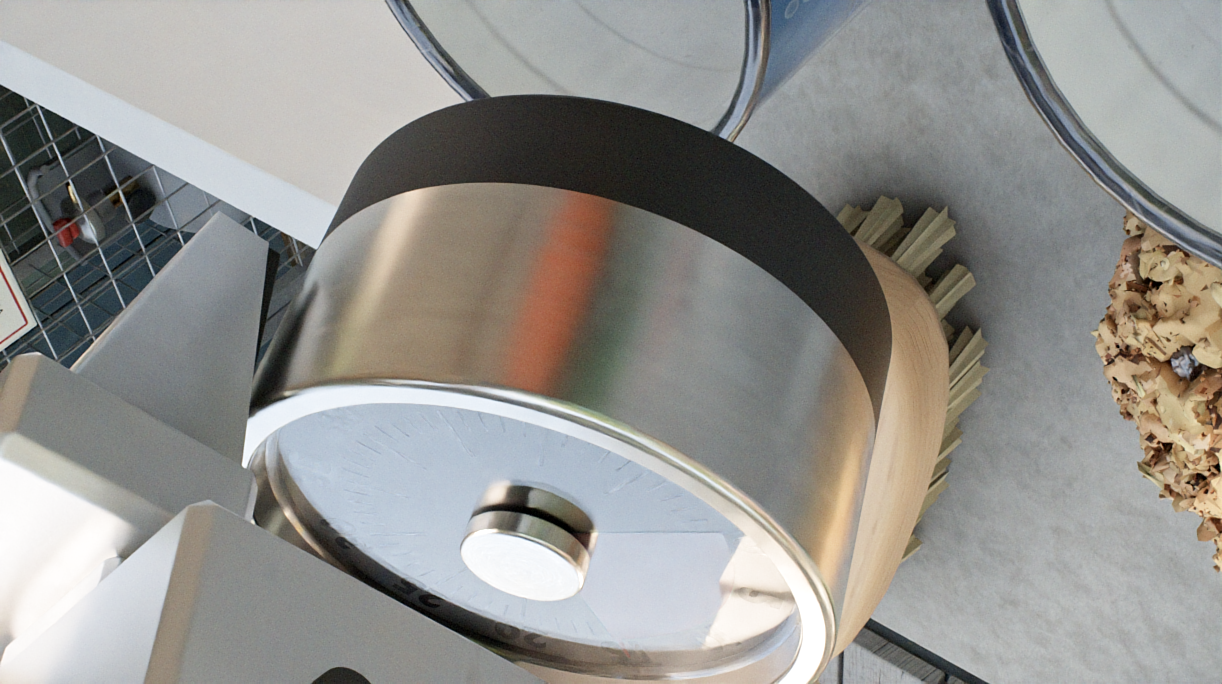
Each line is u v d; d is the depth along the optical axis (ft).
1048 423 1.138
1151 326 0.854
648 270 0.497
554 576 0.553
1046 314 1.071
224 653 0.354
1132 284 0.871
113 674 0.356
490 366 0.469
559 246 0.498
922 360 0.998
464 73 0.879
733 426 0.483
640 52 0.913
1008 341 1.111
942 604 1.370
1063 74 0.626
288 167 1.777
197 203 6.547
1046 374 1.107
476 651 0.416
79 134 7.283
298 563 0.387
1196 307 0.826
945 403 1.045
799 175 1.145
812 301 0.529
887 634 4.532
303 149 1.798
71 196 6.358
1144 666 1.241
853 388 0.541
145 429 0.431
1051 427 1.138
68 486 0.405
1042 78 0.616
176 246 8.040
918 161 1.060
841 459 0.526
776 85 0.765
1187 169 0.635
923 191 1.074
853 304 0.551
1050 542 1.221
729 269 0.510
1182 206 0.623
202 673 0.346
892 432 1.015
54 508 0.409
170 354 0.478
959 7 0.957
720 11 0.937
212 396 0.479
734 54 0.896
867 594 1.170
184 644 0.347
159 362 0.471
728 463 0.476
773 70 0.738
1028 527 1.227
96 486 0.409
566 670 0.640
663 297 0.493
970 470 1.230
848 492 0.531
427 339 0.479
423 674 0.396
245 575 0.372
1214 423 0.849
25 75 2.043
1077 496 1.167
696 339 0.490
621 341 0.479
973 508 1.257
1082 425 1.116
